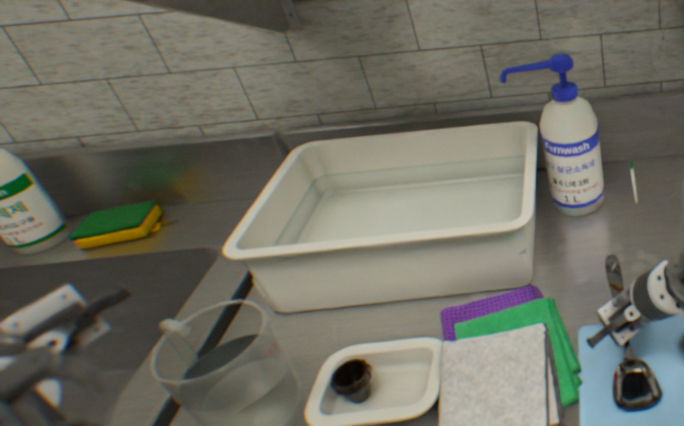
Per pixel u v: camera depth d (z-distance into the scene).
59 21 0.876
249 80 0.955
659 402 0.662
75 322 0.428
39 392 0.351
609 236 0.912
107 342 1.038
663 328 0.750
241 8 0.783
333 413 0.672
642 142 1.069
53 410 0.339
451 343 0.694
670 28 0.974
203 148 0.992
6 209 0.910
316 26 0.917
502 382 0.672
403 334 0.772
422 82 0.985
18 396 0.314
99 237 0.953
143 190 1.026
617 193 1.005
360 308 0.815
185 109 0.972
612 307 0.658
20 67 0.908
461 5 0.920
